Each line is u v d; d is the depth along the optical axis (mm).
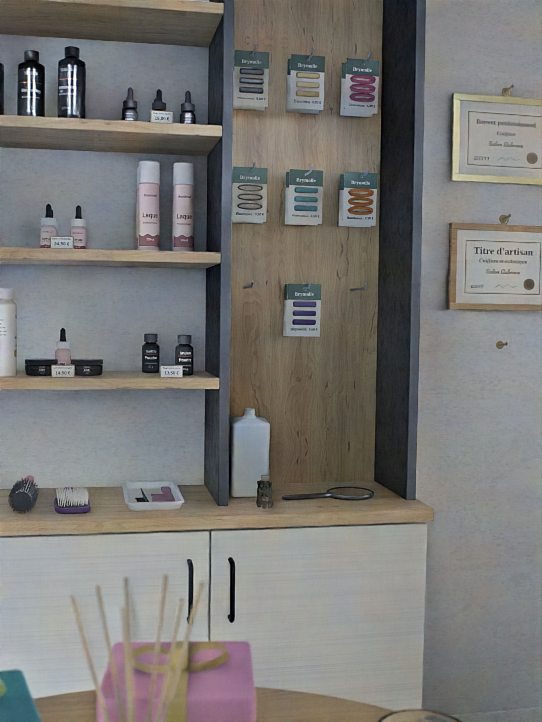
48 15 1944
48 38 2104
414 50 2024
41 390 2150
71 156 2132
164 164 2177
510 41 2336
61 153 2126
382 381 2251
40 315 2139
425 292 2330
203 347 2222
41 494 2084
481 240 2343
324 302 2261
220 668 830
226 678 807
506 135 2340
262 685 1950
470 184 2337
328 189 2245
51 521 1827
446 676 2407
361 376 2292
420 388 2343
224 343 1970
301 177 2160
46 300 2140
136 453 2205
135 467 2206
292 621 1955
